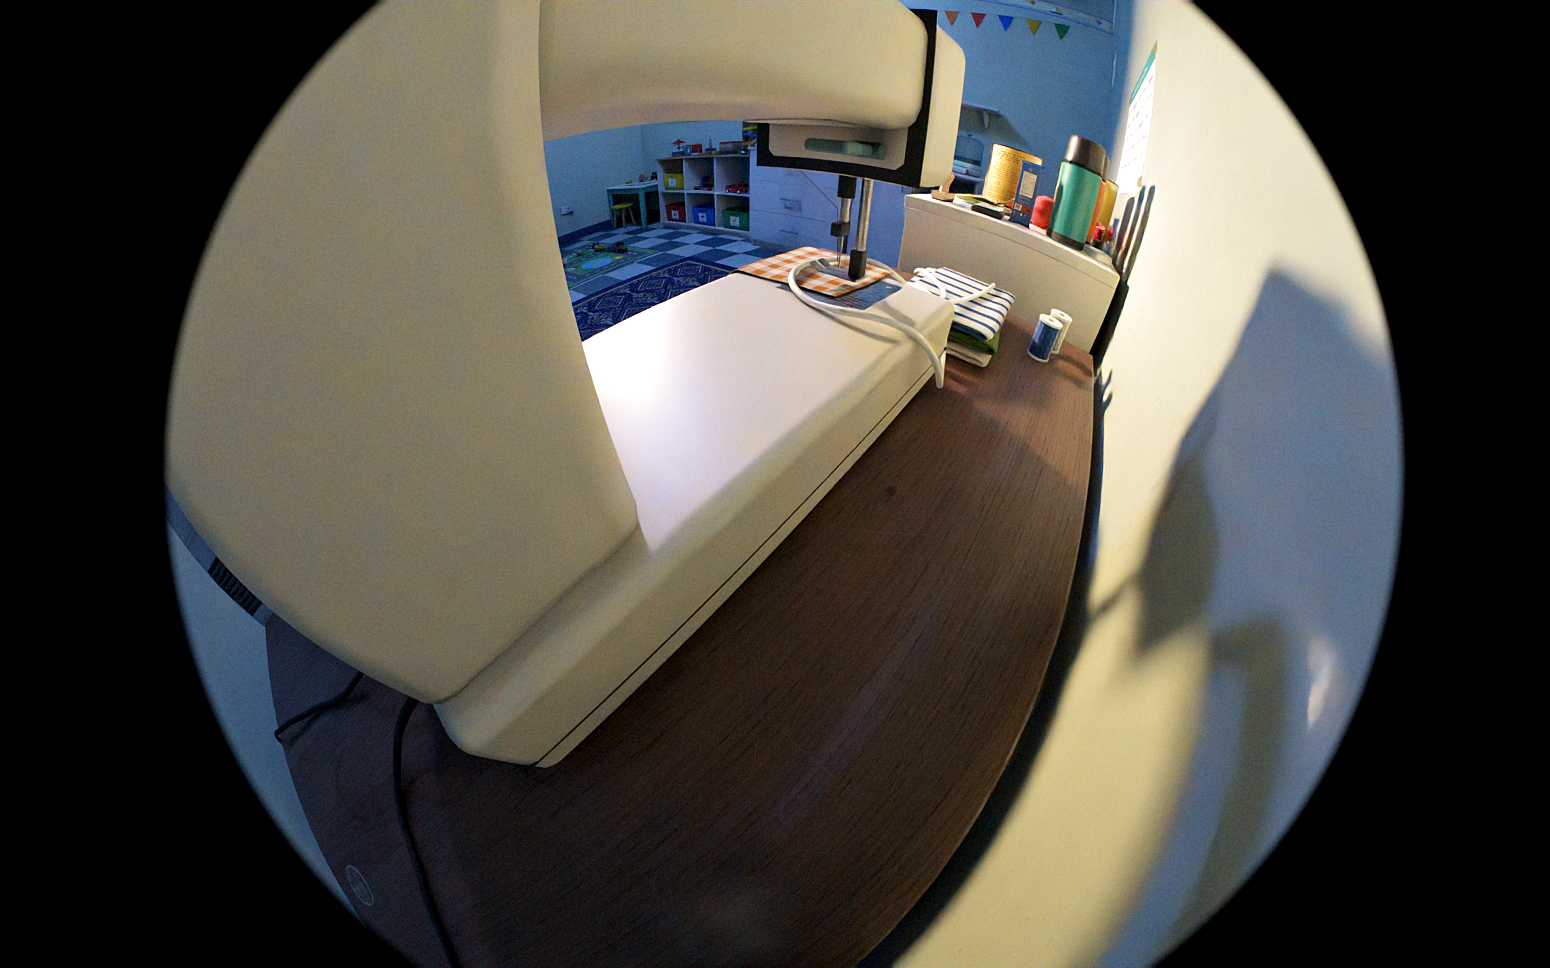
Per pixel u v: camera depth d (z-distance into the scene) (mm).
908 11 89
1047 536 226
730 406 178
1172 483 148
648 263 2687
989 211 467
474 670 85
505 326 60
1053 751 128
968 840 127
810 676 170
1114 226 571
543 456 83
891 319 229
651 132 3218
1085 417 322
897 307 265
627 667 133
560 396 80
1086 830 66
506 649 96
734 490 147
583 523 104
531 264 59
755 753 144
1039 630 181
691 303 257
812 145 153
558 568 103
